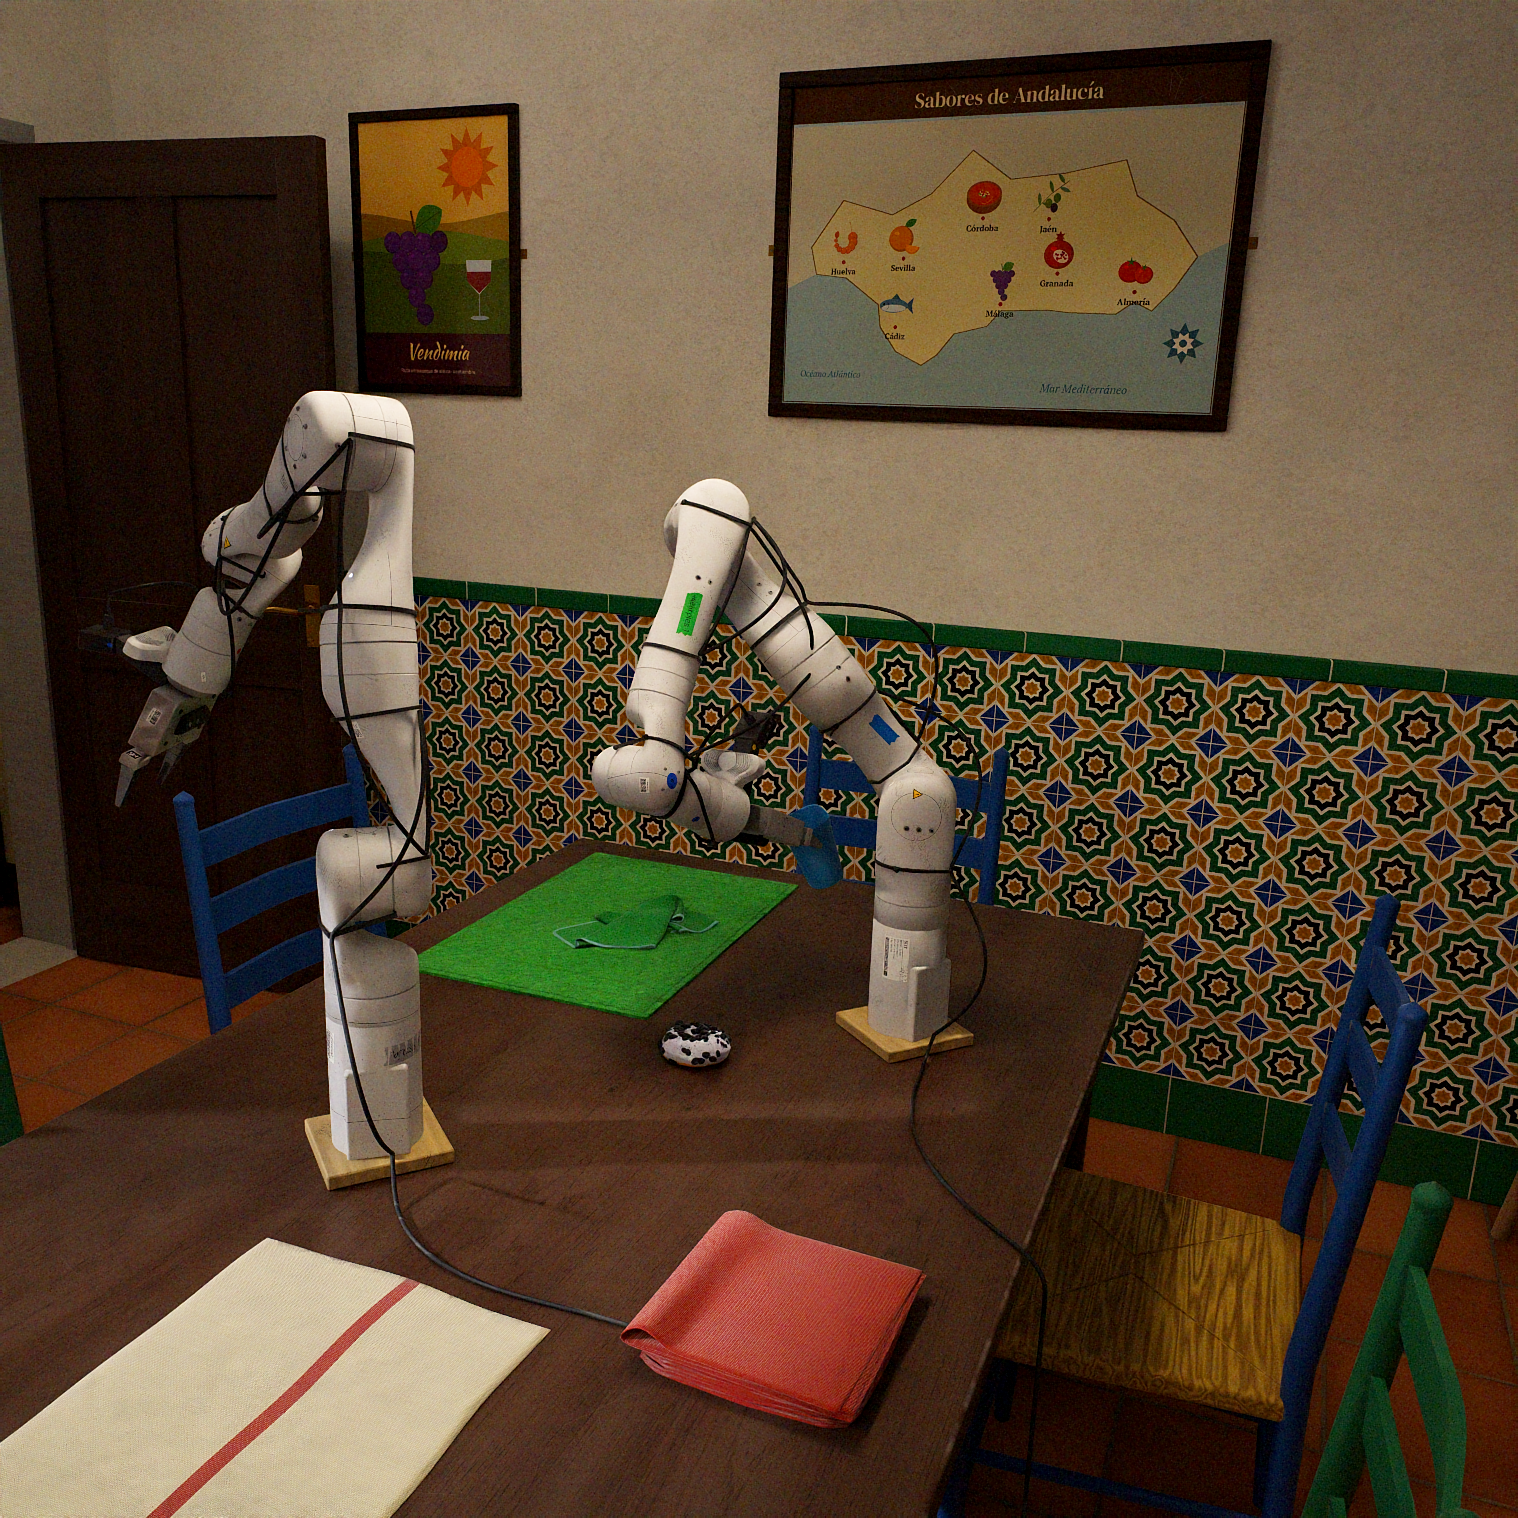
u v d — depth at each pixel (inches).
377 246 128.15
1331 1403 85.00
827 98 109.21
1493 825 101.85
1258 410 102.27
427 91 123.06
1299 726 105.62
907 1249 49.52
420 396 130.28
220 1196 51.35
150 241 123.13
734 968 74.26
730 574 63.83
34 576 137.59
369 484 51.13
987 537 112.20
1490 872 102.63
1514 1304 95.45
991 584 112.91
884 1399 41.88
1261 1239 71.37
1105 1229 71.65
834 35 108.28
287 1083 60.04
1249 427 102.76
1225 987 112.26
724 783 63.68
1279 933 109.62
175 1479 37.85
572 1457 39.13
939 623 115.35
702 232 115.97
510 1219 50.51
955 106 105.59
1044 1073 63.41
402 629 51.02
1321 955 108.73
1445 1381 36.43
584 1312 45.15
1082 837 114.18
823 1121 58.36
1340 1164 65.51
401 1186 52.41
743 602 63.40
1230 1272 68.47
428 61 122.38
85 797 140.21
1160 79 99.72
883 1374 42.98
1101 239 103.60
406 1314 44.99
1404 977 106.65
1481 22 91.86
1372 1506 76.94
